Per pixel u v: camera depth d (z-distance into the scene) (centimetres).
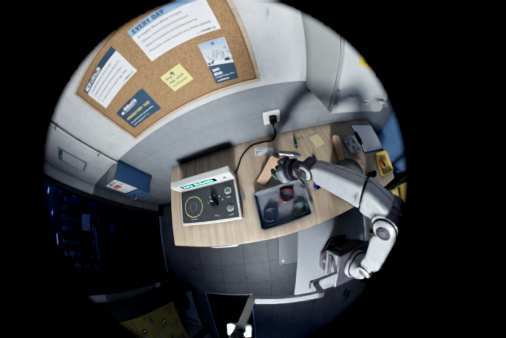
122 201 119.2
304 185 35.7
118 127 36.5
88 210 335.9
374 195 7.7
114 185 61.3
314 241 47.0
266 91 38.0
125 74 18.7
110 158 54.3
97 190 85.2
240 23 12.1
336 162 46.2
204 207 59.9
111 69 14.0
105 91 19.5
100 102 21.9
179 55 20.3
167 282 130.1
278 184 55.4
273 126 54.5
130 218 218.9
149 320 38.0
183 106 38.6
